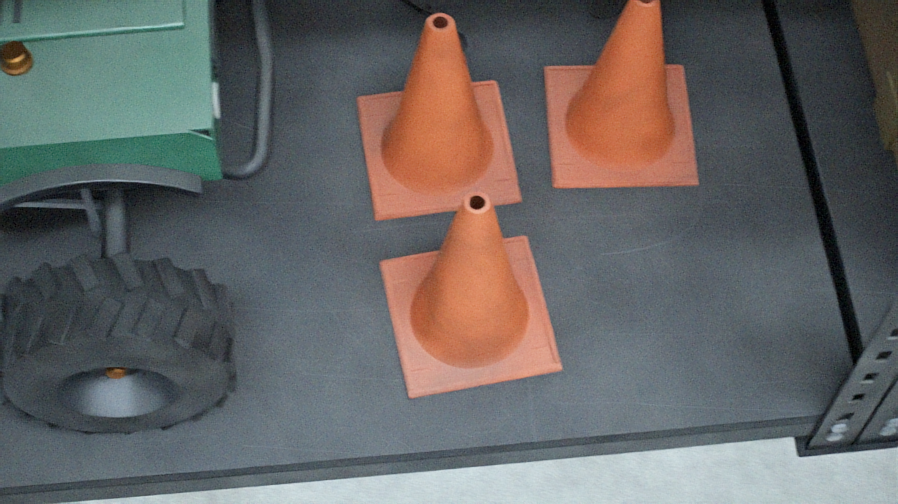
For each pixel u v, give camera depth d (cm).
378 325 124.3
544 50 137.5
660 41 121.5
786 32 139.0
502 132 132.5
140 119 105.0
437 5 139.7
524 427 120.3
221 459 118.7
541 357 122.8
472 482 125.5
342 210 129.3
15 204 107.5
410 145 126.7
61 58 107.4
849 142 133.4
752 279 126.9
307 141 132.5
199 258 127.0
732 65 137.1
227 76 135.6
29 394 110.0
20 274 126.0
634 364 123.0
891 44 129.8
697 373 122.7
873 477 126.2
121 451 118.8
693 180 130.5
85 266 106.6
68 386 113.4
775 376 122.7
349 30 138.2
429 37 116.7
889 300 126.1
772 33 142.5
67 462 118.3
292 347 123.3
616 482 125.7
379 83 135.5
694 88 135.8
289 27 138.3
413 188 129.7
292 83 135.4
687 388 122.1
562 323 124.7
